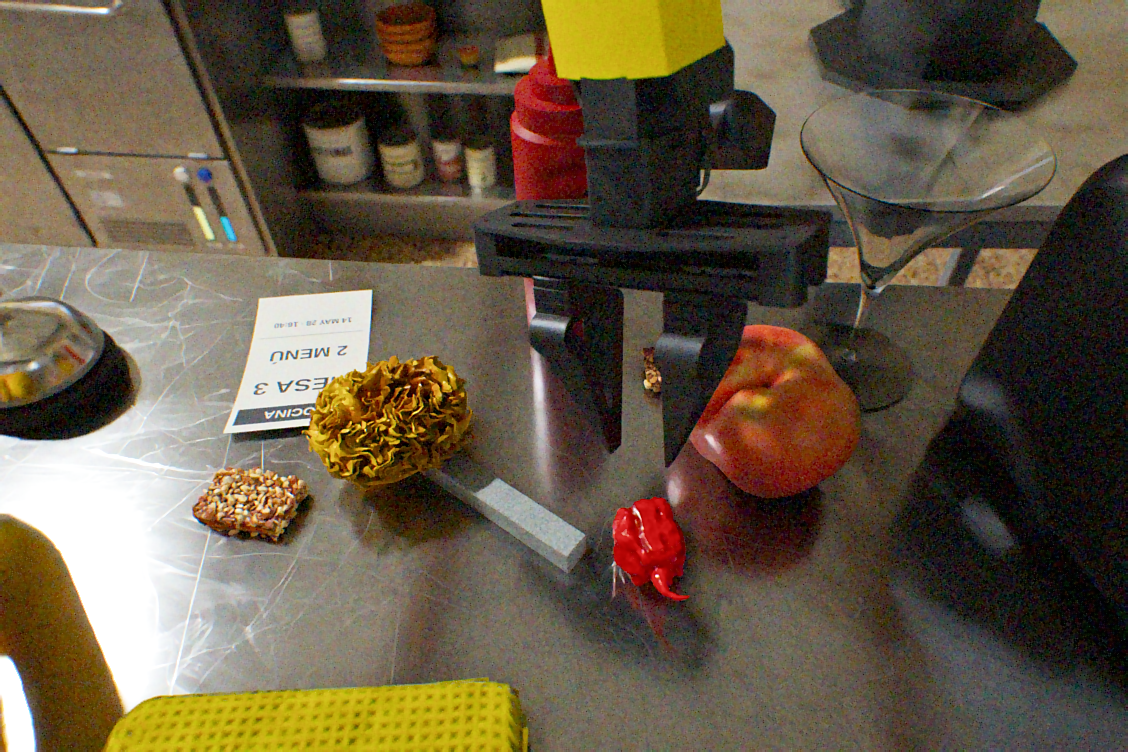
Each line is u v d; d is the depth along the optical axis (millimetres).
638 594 383
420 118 2128
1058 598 376
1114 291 332
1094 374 347
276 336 521
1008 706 343
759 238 272
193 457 453
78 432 469
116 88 1617
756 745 334
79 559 408
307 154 2058
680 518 412
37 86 1637
